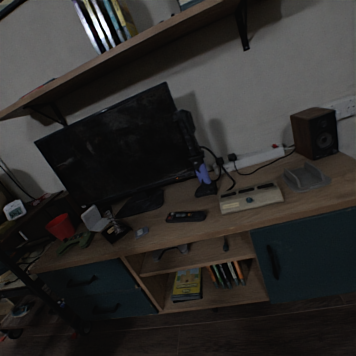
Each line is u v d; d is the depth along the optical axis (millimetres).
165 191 955
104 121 755
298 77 770
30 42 807
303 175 642
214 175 908
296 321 722
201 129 905
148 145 782
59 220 938
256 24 707
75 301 847
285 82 783
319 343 641
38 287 832
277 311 776
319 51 723
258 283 781
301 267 610
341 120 824
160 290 864
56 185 1136
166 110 714
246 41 716
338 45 707
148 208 842
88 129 777
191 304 809
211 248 731
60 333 1057
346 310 690
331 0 650
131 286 752
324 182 574
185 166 807
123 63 772
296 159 762
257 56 753
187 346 786
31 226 1318
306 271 616
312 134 656
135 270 735
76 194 931
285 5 672
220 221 613
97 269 726
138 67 814
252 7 685
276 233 559
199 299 816
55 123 963
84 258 711
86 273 745
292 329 705
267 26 706
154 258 762
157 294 830
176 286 881
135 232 726
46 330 1108
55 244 897
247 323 780
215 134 909
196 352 756
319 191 562
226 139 915
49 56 826
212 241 760
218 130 900
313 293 661
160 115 724
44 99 789
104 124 761
